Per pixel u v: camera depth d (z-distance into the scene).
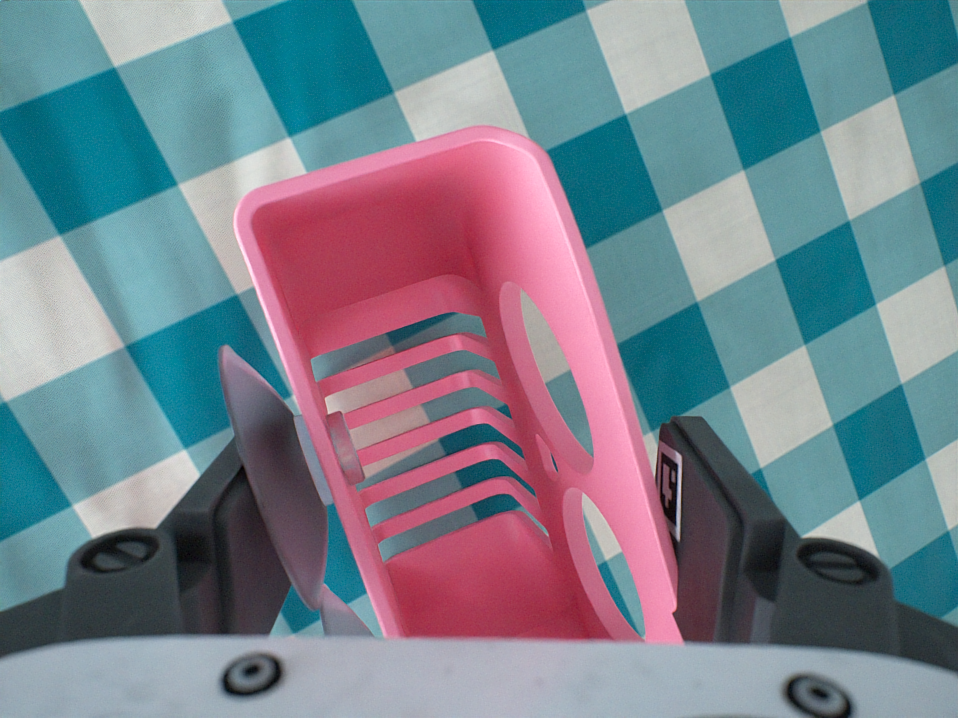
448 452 0.222
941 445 0.273
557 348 0.227
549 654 0.060
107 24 0.184
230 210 0.197
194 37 0.190
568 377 0.230
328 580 0.217
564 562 0.182
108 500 0.198
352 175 0.108
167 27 0.188
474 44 0.209
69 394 0.192
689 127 0.230
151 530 0.091
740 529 0.093
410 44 0.205
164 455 0.200
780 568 0.094
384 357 0.212
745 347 0.246
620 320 0.232
